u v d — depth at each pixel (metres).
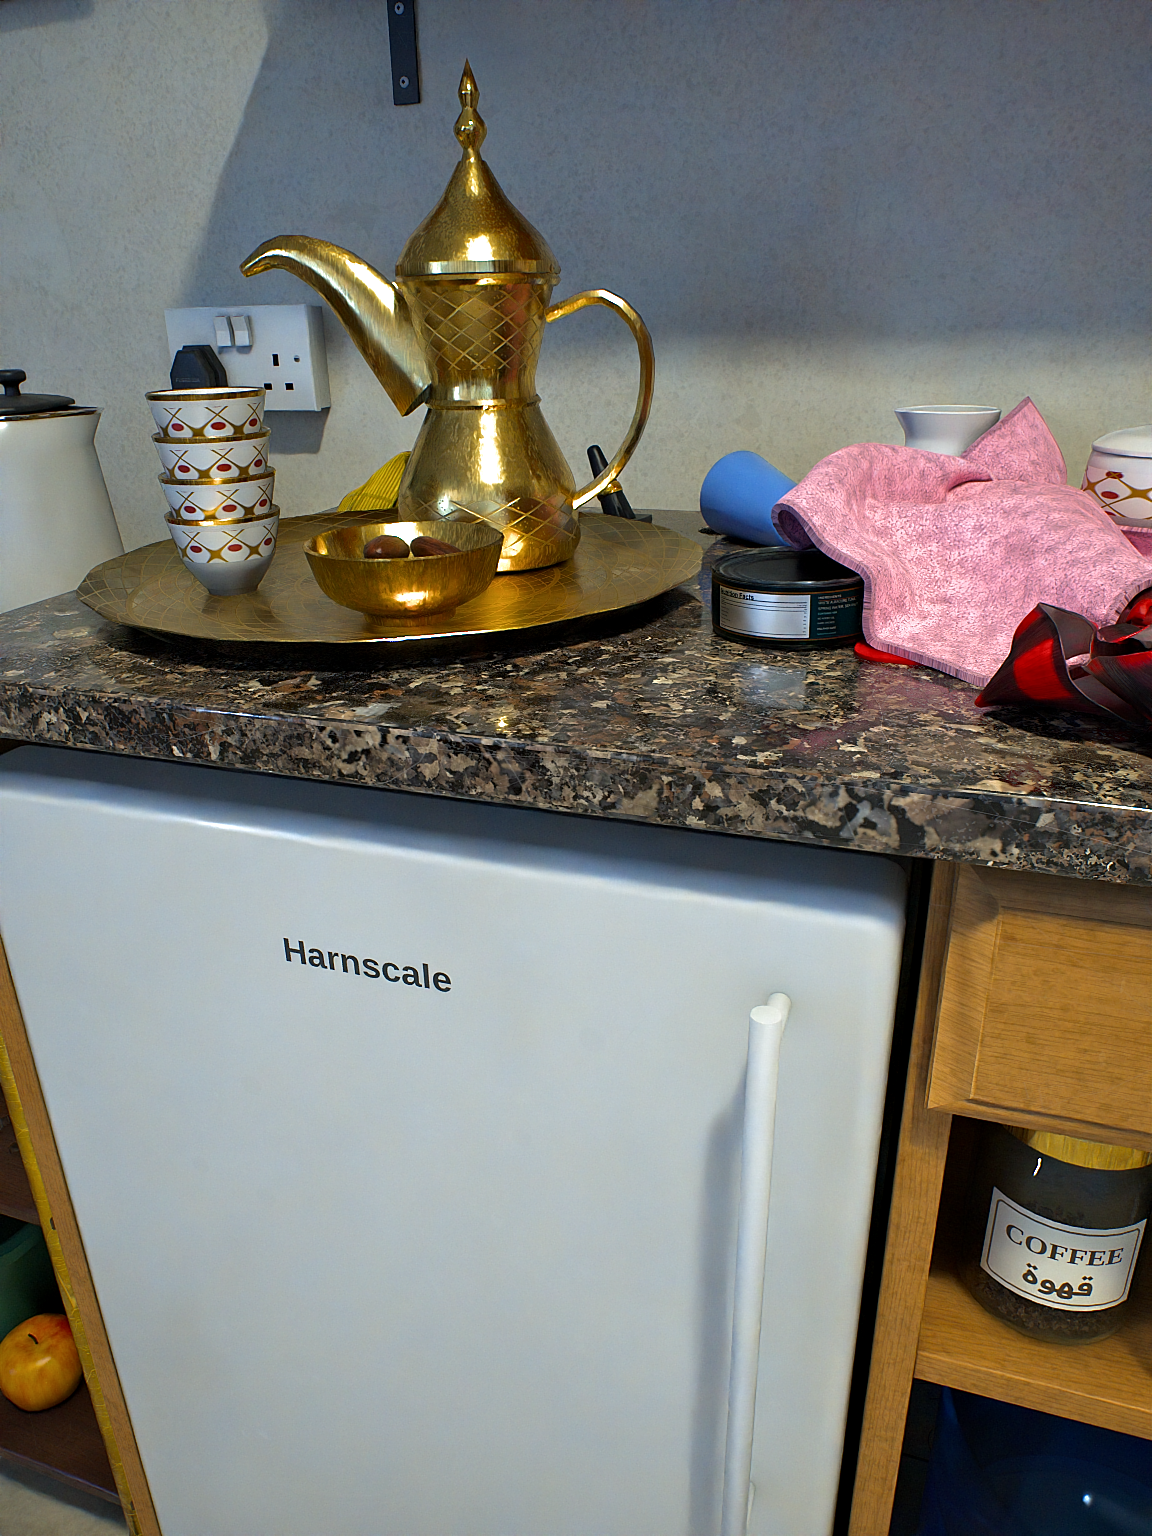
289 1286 0.621
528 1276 0.550
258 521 0.604
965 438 0.688
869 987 0.423
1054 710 0.433
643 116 0.808
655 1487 0.579
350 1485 0.678
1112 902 0.378
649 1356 0.542
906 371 0.813
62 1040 0.606
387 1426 0.640
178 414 0.572
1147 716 0.394
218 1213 0.617
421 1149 0.541
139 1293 0.676
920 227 0.775
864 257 0.794
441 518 0.644
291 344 0.939
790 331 0.830
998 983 0.400
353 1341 0.620
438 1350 0.597
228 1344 0.664
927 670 0.484
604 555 0.706
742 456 0.746
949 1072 0.426
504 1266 0.553
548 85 0.821
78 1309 0.737
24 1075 0.656
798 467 0.865
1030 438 0.691
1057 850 0.363
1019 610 0.502
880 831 0.381
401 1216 0.565
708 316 0.845
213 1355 0.674
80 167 0.975
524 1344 0.571
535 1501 0.620
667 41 0.784
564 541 0.668
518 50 0.819
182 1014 0.563
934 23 0.727
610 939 0.455
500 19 0.815
